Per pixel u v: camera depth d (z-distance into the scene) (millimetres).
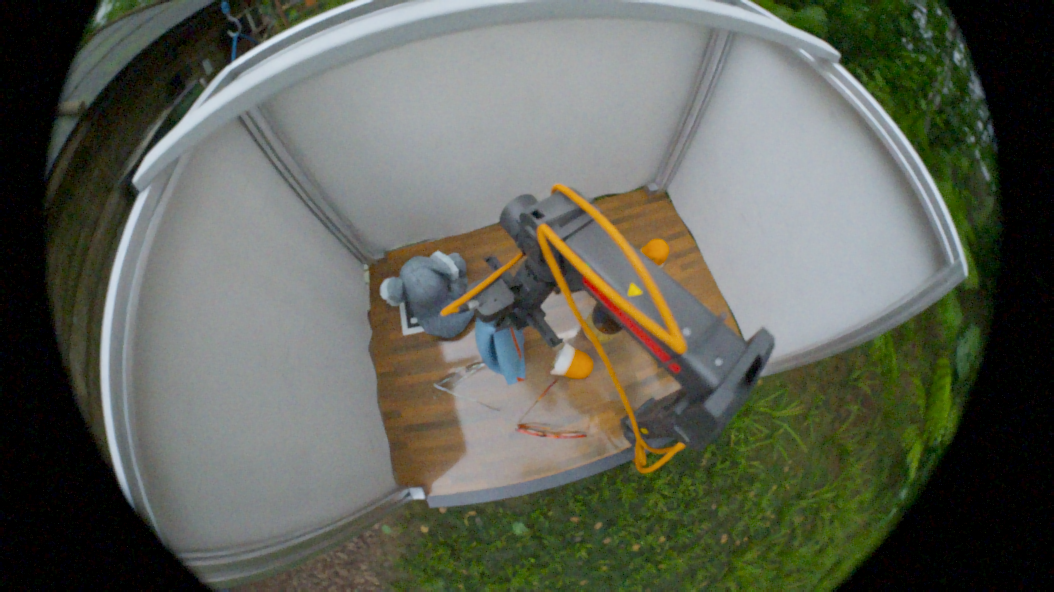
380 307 650
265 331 282
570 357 528
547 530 888
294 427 257
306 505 189
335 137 429
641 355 576
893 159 163
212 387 156
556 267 282
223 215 248
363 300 636
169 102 1193
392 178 544
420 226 695
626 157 692
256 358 247
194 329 160
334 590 452
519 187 687
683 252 706
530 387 553
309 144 414
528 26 373
